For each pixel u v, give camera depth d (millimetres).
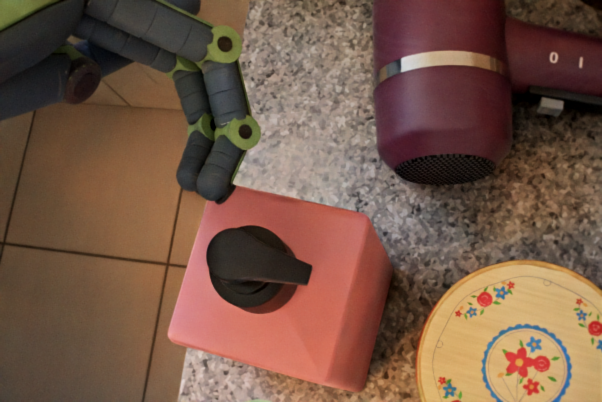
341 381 376
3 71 288
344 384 389
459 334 402
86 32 321
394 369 459
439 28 423
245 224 362
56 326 1420
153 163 1461
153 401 1348
